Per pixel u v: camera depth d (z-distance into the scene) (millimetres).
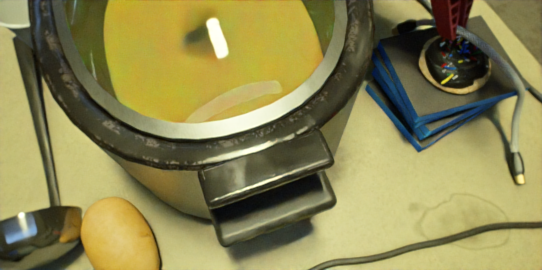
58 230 325
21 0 416
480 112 424
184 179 238
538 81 447
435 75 362
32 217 314
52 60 256
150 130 231
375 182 401
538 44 1576
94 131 232
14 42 463
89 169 417
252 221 259
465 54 369
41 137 424
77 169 418
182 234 384
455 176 401
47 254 325
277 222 259
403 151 415
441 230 378
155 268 348
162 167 223
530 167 403
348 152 416
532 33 1601
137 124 233
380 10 501
